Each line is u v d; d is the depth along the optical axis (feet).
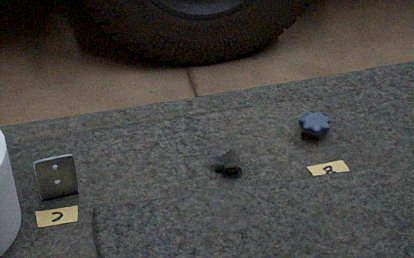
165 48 7.857
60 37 8.597
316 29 8.659
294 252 2.800
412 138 3.277
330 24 8.730
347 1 9.086
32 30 8.706
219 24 7.851
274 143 3.263
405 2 9.056
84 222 2.943
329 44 8.440
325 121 3.242
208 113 3.415
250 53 8.332
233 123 3.362
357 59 8.229
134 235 2.868
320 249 2.809
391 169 3.111
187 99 3.490
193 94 7.816
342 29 8.653
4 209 2.753
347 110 3.419
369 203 2.975
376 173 3.094
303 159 3.188
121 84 7.952
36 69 8.159
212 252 2.803
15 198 2.857
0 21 8.850
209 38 7.904
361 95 3.497
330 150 3.227
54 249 2.845
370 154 3.206
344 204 2.973
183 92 7.842
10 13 8.972
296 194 3.013
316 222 2.906
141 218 2.931
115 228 2.895
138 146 3.258
